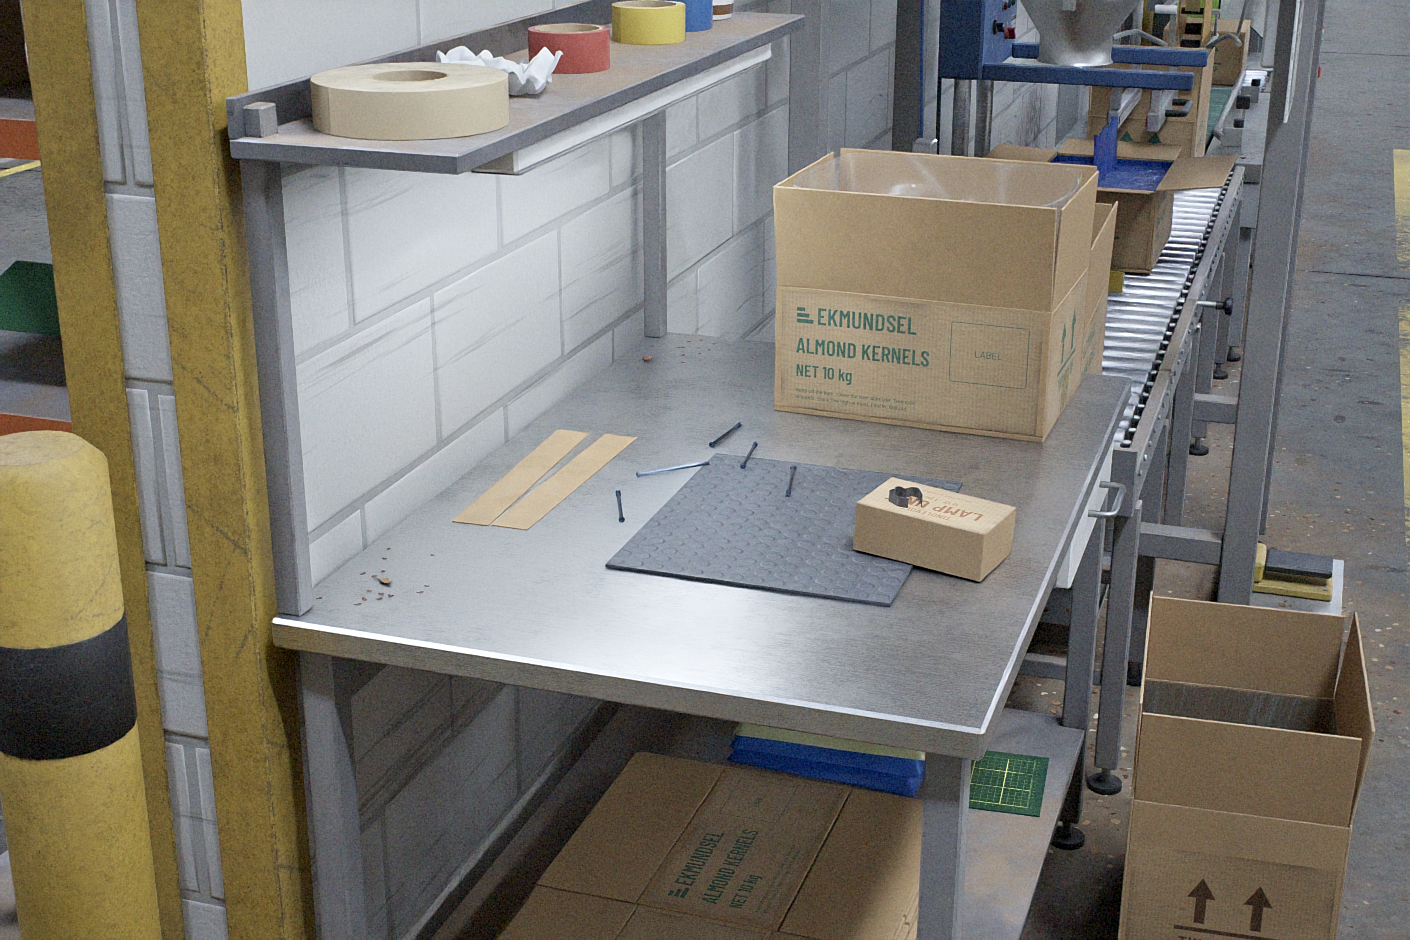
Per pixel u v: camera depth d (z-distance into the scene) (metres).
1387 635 3.863
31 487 1.743
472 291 2.465
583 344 2.865
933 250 2.530
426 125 1.837
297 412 1.973
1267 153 3.170
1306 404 5.294
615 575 2.138
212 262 1.894
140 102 1.865
